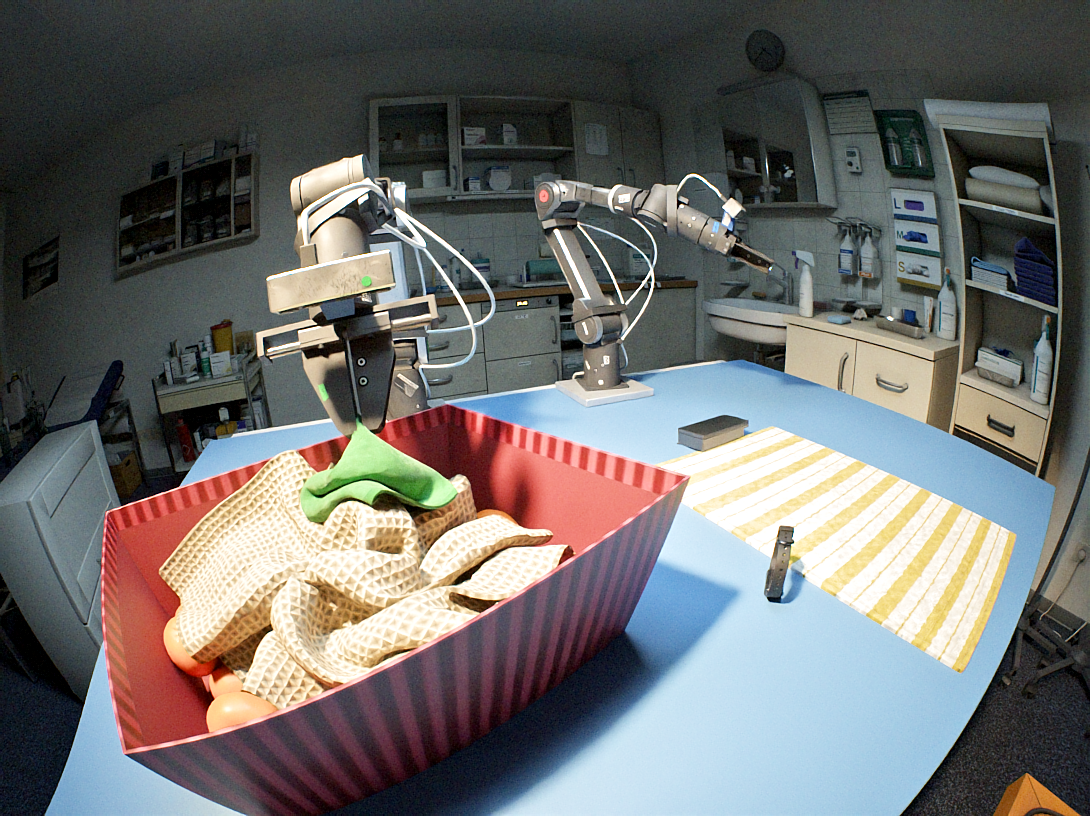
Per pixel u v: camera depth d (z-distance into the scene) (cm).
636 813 18.8
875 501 47.3
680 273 297.8
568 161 274.6
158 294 227.7
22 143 91.9
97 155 172.7
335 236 35.7
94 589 81.1
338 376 35.3
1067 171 38.1
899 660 23.6
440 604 25.5
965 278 89.1
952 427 102.9
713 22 193.7
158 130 193.0
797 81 147.0
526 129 280.9
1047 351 58.1
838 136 153.0
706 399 92.5
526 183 272.4
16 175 115.9
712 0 164.5
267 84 215.8
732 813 16.7
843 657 27.0
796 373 164.2
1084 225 38.5
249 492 36.8
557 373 263.4
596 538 37.8
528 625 23.6
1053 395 54.8
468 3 186.2
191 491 33.3
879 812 10.5
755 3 153.8
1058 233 41.3
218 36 140.4
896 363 117.7
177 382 213.9
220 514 34.8
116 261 207.6
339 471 32.2
